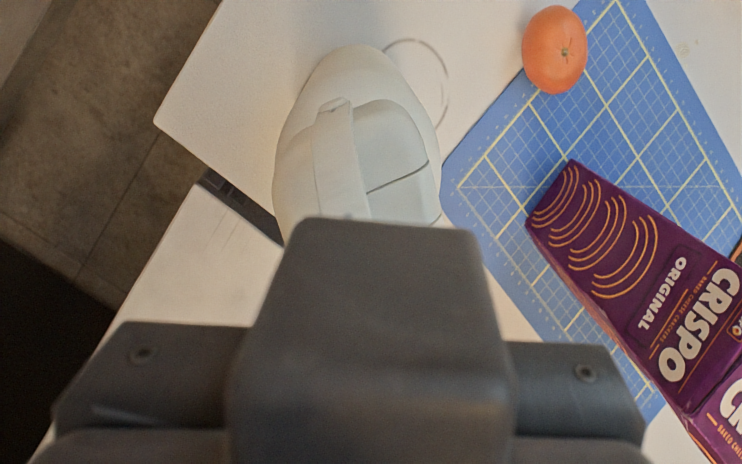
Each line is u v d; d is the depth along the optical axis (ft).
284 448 0.169
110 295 4.015
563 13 1.202
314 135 0.487
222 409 0.248
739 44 1.459
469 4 1.263
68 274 3.922
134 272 4.029
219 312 1.356
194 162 4.003
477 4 1.267
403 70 1.251
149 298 1.309
